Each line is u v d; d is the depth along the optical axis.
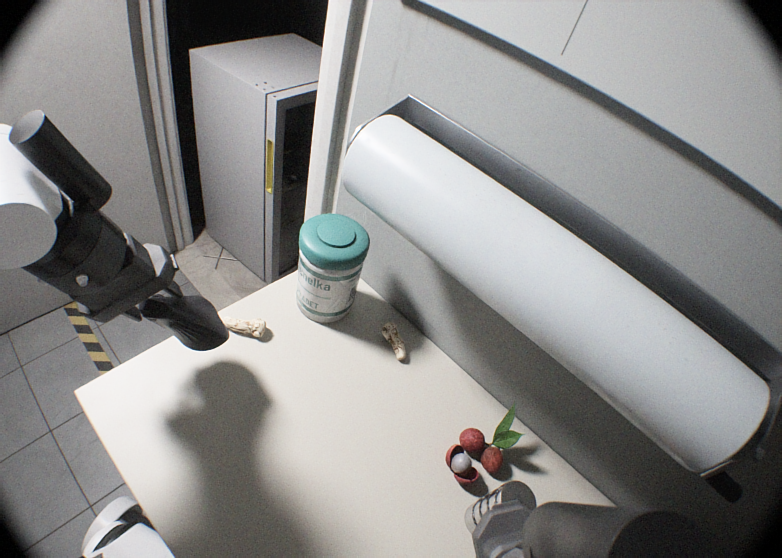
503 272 0.384
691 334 0.332
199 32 3.532
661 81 0.318
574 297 0.355
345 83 0.589
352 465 0.547
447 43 0.453
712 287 0.375
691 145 0.325
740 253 0.344
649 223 0.394
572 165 0.422
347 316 0.716
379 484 0.539
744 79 0.273
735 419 0.298
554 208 0.451
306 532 0.478
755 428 0.292
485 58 0.432
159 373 0.565
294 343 0.654
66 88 0.991
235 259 1.806
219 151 1.432
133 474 0.469
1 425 1.099
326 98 0.610
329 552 0.469
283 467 0.524
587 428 0.569
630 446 0.529
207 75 1.250
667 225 0.382
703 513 0.486
